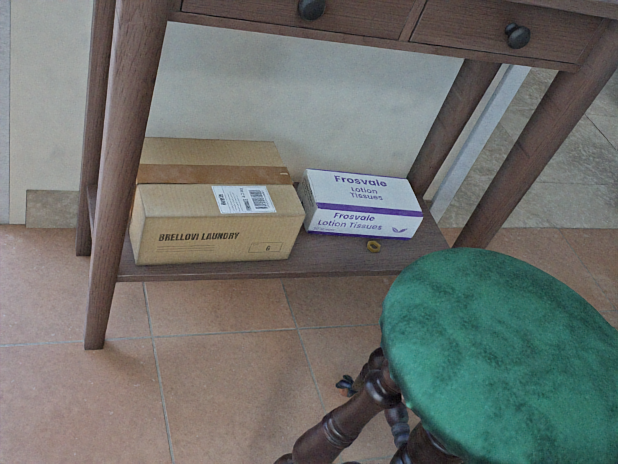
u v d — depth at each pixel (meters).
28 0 1.069
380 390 0.830
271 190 1.203
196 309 1.379
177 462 1.142
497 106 1.510
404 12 0.895
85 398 1.174
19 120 1.222
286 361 1.353
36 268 1.335
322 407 1.302
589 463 0.720
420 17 0.909
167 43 1.190
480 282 0.856
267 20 0.848
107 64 1.078
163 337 1.308
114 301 1.334
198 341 1.326
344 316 1.483
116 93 0.851
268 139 1.416
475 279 0.858
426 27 0.923
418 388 0.739
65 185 1.359
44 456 1.085
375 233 1.369
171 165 1.170
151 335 1.304
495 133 2.248
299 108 1.378
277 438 1.228
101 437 1.134
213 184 1.169
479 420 0.714
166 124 1.317
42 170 1.317
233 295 1.433
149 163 1.159
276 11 0.842
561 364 0.791
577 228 1.993
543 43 1.001
